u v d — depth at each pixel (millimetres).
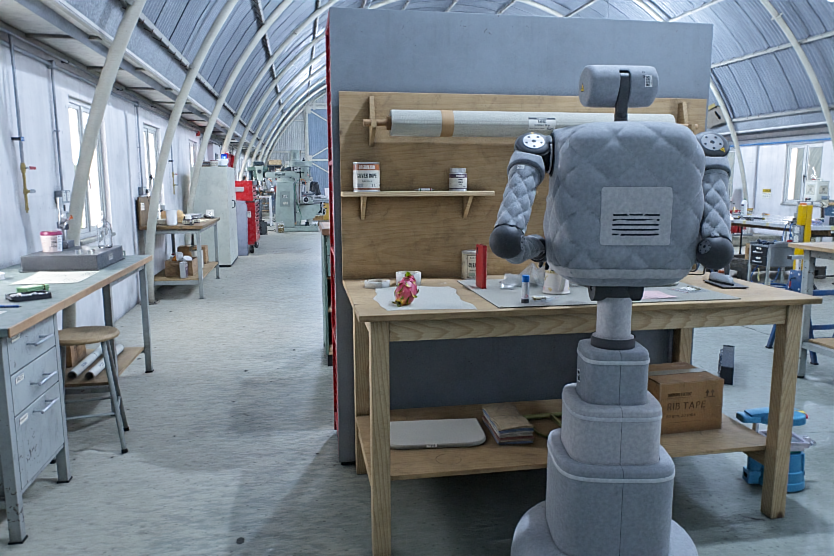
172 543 2321
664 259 1756
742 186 13223
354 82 2697
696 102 2942
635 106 1911
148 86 6443
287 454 3070
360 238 2768
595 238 1754
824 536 2357
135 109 6935
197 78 7400
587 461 1898
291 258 10691
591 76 1845
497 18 2761
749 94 12191
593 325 2238
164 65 5865
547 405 2939
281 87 16374
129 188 6592
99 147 5796
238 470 2902
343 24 2656
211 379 4225
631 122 1769
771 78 11457
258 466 2942
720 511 2536
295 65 15387
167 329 5639
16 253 3926
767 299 2298
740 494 2672
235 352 4884
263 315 6212
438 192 2661
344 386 2885
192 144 10995
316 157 25736
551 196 1885
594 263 1771
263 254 11270
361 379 2795
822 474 2851
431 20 2714
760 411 2715
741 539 2339
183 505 2592
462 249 2853
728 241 1733
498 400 3024
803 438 2734
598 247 1755
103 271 3545
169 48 5623
